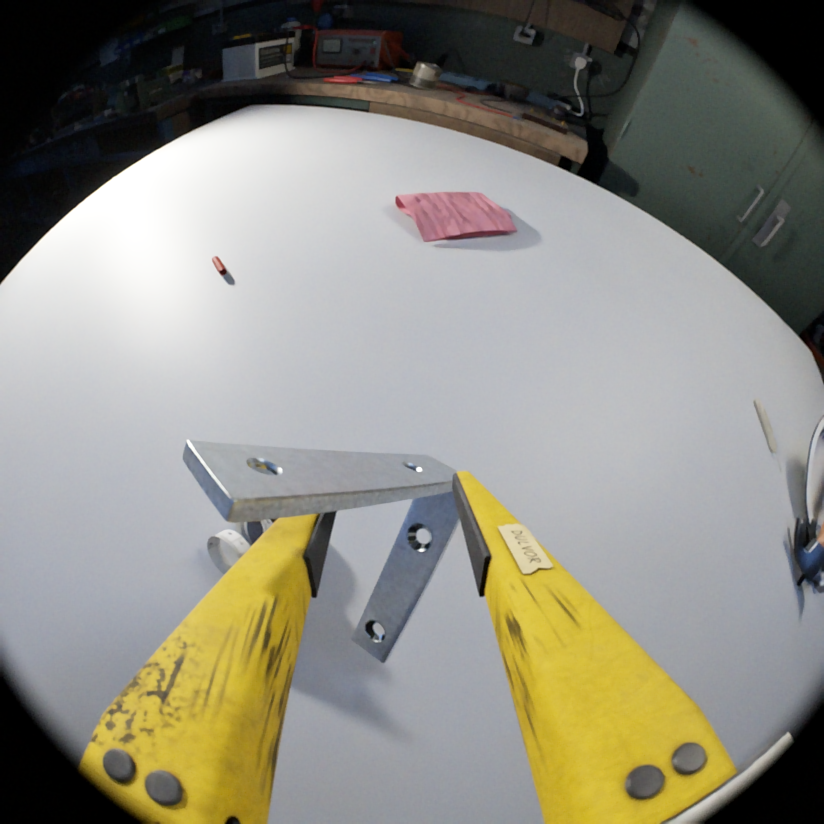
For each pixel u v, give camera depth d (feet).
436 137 1.898
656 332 1.261
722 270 1.899
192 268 1.032
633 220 1.821
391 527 0.759
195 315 0.939
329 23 2.284
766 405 1.250
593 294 1.282
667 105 1.510
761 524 0.913
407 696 0.587
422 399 0.923
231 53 1.943
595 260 1.422
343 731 0.526
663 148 1.842
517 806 0.449
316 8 2.084
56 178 5.272
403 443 0.857
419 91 2.146
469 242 1.292
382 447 0.844
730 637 0.695
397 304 1.067
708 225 2.153
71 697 0.354
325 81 2.104
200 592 0.611
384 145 1.707
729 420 1.121
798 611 0.739
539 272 1.277
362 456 0.310
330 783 0.450
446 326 1.055
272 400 0.853
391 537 0.749
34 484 0.587
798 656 0.630
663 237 1.824
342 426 0.852
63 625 0.452
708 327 1.408
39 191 4.875
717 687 0.609
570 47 2.102
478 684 0.616
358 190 1.384
